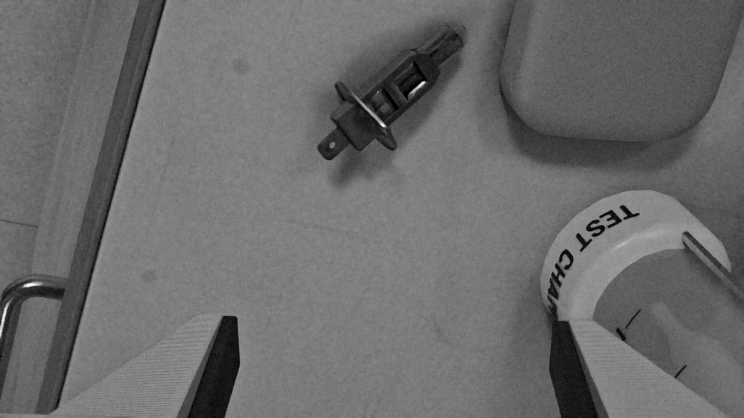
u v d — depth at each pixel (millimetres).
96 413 104
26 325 939
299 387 312
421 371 321
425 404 329
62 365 287
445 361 321
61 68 1150
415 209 289
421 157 280
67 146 876
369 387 319
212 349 122
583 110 262
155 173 263
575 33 250
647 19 252
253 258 284
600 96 261
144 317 285
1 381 422
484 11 262
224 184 270
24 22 1113
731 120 300
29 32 1120
